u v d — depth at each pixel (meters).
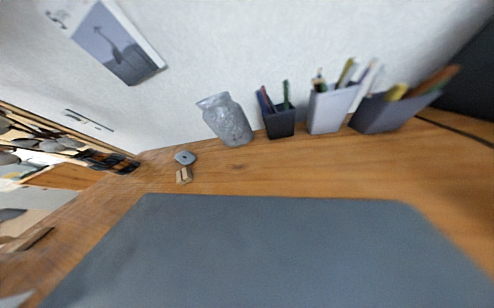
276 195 0.179
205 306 0.108
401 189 0.135
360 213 0.127
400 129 0.206
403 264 0.093
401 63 0.219
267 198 0.177
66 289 0.161
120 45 0.230
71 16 0.200
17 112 0.454
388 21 0.176
